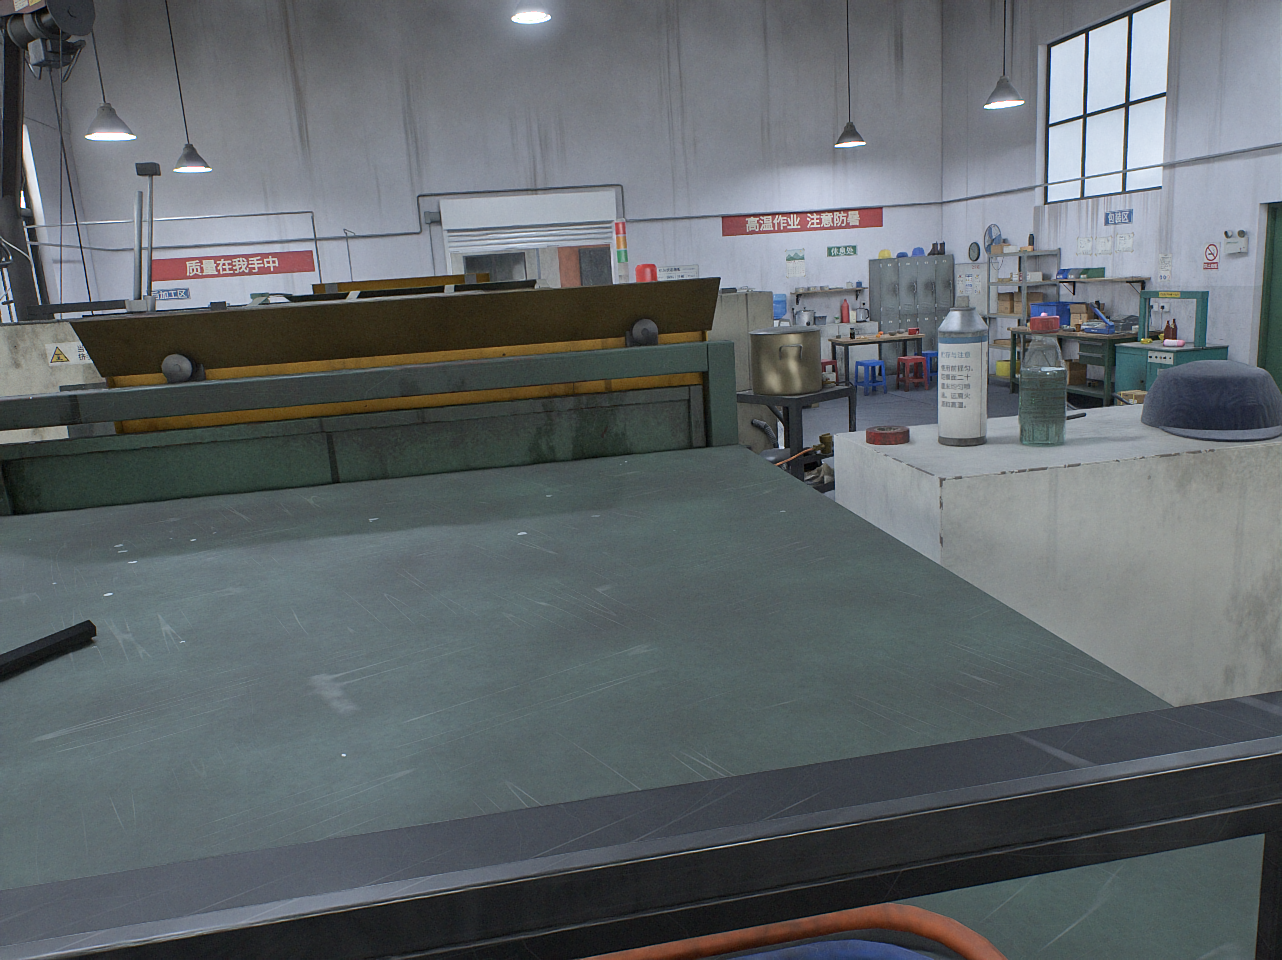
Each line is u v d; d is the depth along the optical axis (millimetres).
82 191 12872
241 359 1360
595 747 519
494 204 13642
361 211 13550
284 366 1382
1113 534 1198
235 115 13023
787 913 190
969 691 556
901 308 14792
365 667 650
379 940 176
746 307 4982
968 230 14346
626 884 183
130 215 13033
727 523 953
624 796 226
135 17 12585
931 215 15064
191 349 1328
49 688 650
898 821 191
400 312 1340
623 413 1374
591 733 535
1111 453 1212
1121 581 1214
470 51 13395
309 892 198
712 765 492
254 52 12915
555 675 616
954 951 350
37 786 517
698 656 631
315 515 1104
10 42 4332
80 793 506
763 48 14102
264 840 451
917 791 220
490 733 543
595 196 13871
